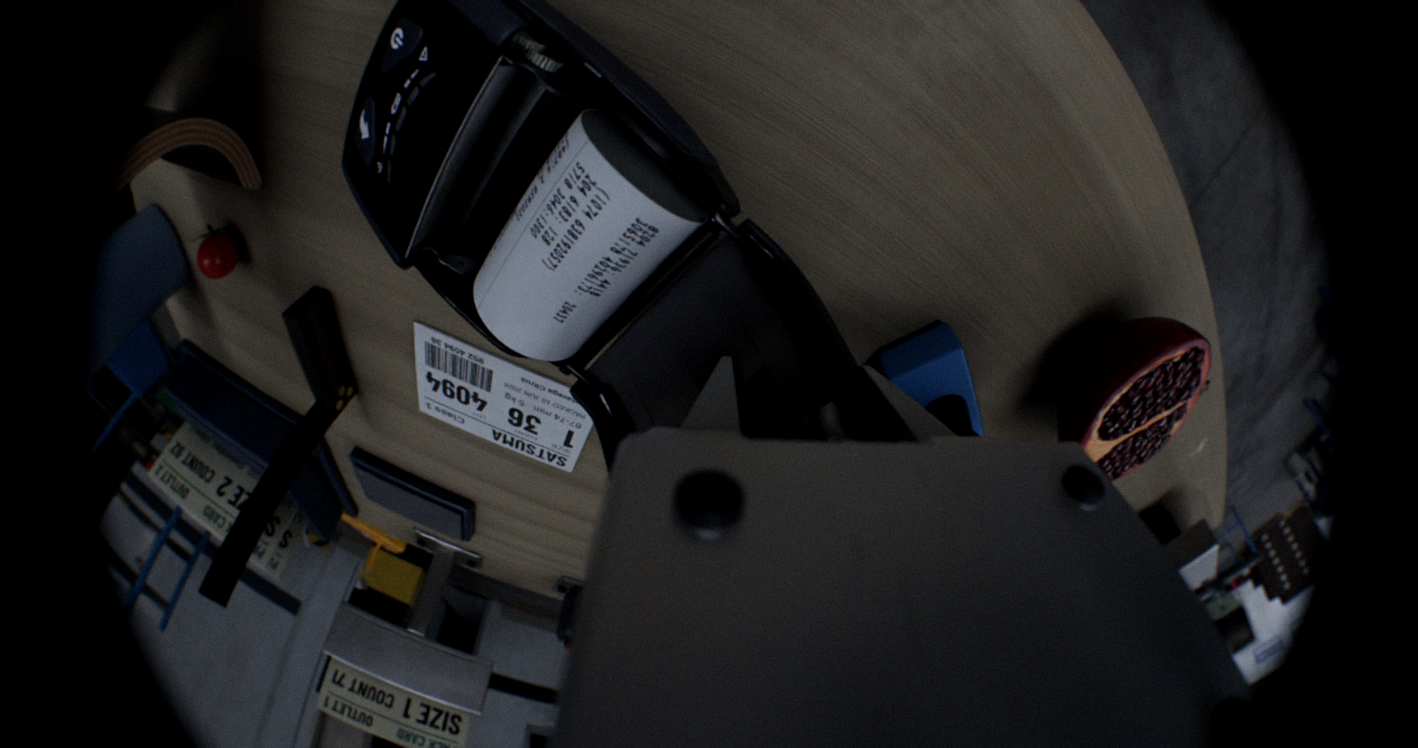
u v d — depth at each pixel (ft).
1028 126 0.300
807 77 0.308
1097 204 0.338
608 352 0.394
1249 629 22.870
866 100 0.316
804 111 0.330
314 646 6.595
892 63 0.287
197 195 0.314
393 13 0.183
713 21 0.277
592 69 0.213
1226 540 7.186
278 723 4.502
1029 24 0.228
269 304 0.489
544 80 0.222
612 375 0.409
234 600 5.654
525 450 0.706
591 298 0.309
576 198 0.249
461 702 0.855
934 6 0.241
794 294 0.297
